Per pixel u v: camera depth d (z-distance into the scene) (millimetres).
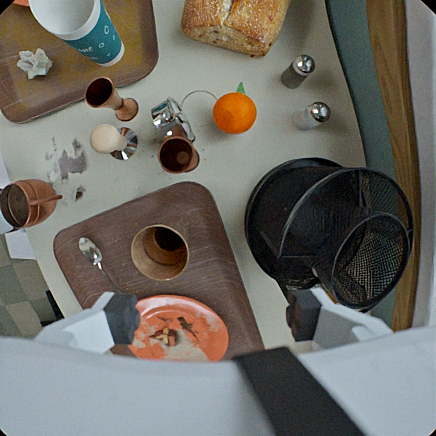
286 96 354
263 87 351
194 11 254
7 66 320
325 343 77
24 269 1228
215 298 436
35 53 316
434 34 171
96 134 270
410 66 198
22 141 358
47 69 320
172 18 314
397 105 273
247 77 346
